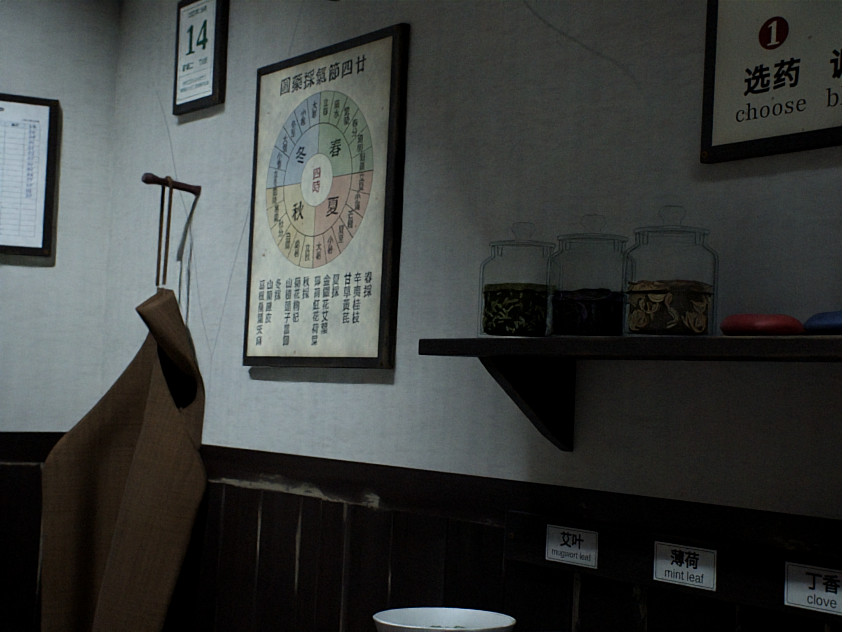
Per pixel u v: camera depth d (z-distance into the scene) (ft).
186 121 8.528
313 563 7.046
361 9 7.040
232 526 7.732
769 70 4.832
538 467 5.730
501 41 6.119
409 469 6.446
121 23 9.385
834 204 4.644
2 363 9.004
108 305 9.265
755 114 4.867
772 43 4.831
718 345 4.365
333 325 6.946
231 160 8.037
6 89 9.064
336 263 6.963
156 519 7.940
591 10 5.667
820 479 4.614
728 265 4.990
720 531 4.938
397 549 6.478
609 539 5.307
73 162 9.245
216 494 7.906
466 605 6.050
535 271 5.830
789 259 4.775
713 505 4.971
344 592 6.807
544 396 5.508
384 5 6.876
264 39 7.817
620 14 5.529
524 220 5.910
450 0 6.441
